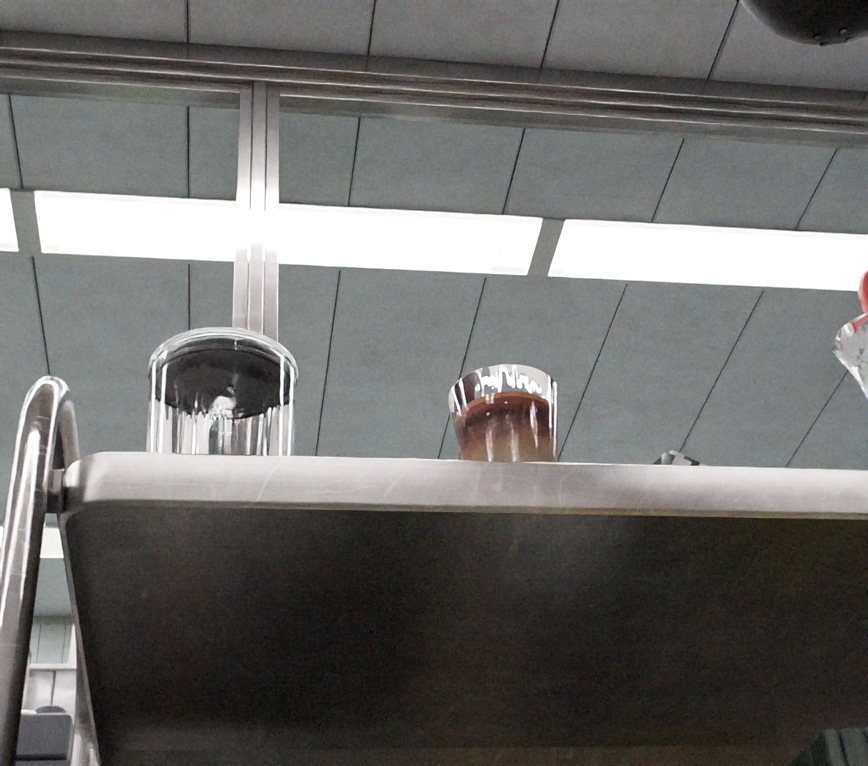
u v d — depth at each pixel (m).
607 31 3.372
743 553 1.036
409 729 1.278
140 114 3.491
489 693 1.221
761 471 0.957
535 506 0.912
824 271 4.177
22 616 0.795
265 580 1.021
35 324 4.146
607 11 3.321
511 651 1.152
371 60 3.367
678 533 1.004
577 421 4.772
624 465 0.944
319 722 1.250
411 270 4.033
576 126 3.445
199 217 3.802
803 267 4.154
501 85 3.398
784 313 4.347
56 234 3.820
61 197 3.692
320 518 0.952
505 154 3.693
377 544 0.988
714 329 4.391
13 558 0.813
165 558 0.984
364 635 1.108
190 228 3.836
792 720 1.323
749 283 4.199
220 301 4.115
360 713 1.239
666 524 0.992
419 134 3.613
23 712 1.456
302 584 1.030
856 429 4.935
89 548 0.965
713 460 5.042
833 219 3.996
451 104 3.366
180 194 3.734
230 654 1.121
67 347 4.249
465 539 0.990
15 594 0.800
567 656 1.168
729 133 3.500
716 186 3.848
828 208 3.955
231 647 1.110
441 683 1.196
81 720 1.283
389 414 4.664
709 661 1.196
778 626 1.146
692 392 4.673
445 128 3.602
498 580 1.045
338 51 3.367
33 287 4.008
